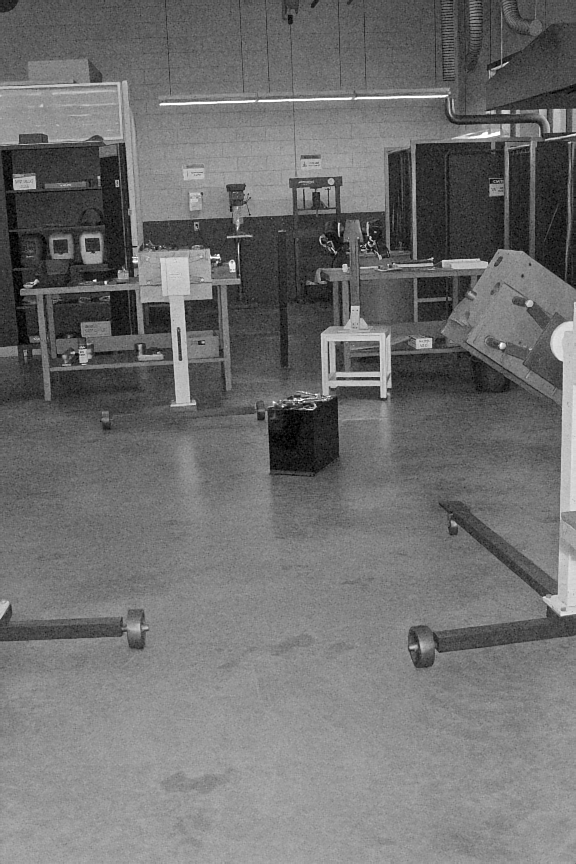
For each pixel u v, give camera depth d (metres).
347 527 4.312
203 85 13.715
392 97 12.633
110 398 7.484
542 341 2.951
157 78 13.626
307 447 5.128
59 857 2.163
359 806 2.311
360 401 6.991
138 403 7.246
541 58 8.342
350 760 2.507
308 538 4.191
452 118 10.438
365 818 2.264
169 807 2.336
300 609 3.462
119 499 4.865
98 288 7.294
